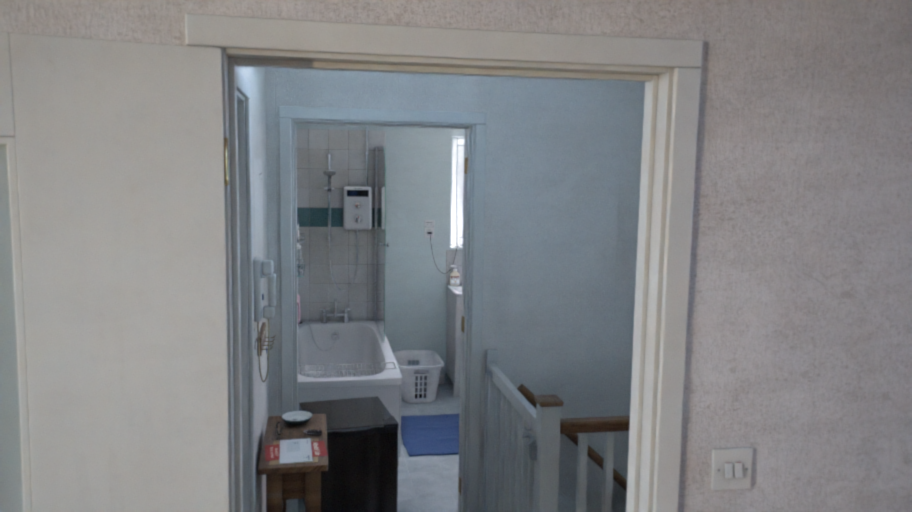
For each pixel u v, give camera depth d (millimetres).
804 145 1497
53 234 1152
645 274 1512
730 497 1559
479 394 3591
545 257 3587
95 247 1174
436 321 6288
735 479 1546
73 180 1153
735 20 1441
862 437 1599
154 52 1171
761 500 1573
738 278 1506
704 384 1519
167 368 1231
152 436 1235
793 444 1571
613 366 3715
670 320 1473
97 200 1167
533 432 2897
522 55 1360
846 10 1480
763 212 1498
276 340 3402
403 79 3370
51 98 1131
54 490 1194
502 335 3593
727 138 1466
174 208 1207
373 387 4515
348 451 3799
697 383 1516
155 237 1202
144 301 1207
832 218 1527
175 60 1183
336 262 6073
